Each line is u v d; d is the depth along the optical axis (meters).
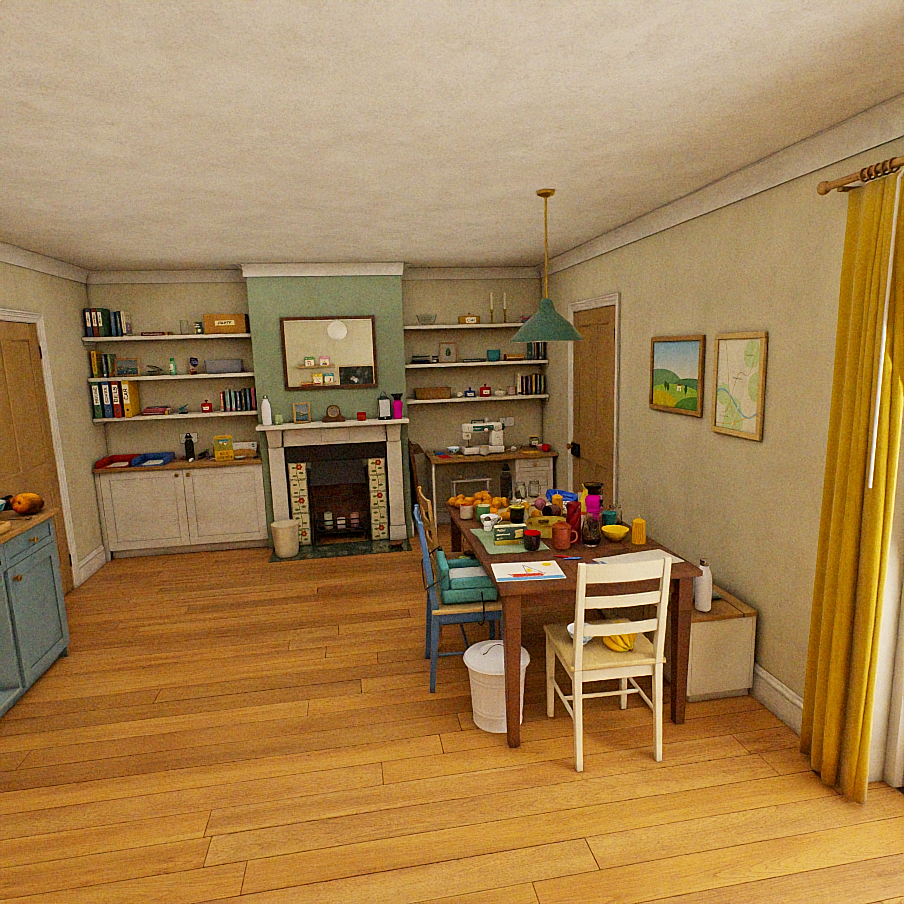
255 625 3.889
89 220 3.271
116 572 4.942
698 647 2.841
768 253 2.678
